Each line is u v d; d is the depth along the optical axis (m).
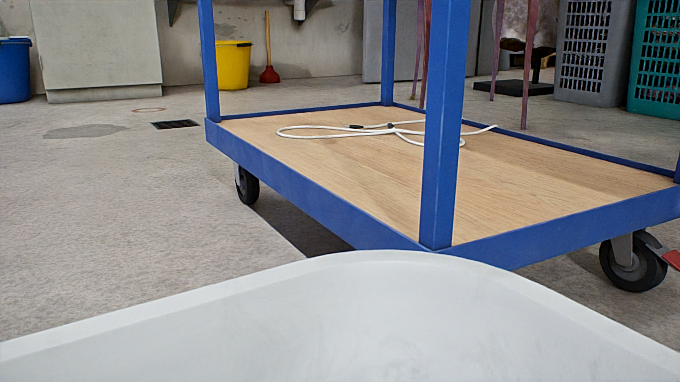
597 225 0.640
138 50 2.499
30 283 0.821
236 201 1.183
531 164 0.847
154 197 1.206
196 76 3.112
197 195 1.221
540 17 2.679
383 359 0.333
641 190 0.725
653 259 0.758
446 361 0.323
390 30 1.306
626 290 0.810
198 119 2.089
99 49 2.414
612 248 0.813
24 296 0.784
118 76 2.487
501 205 0.665
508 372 0.297
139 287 0.811
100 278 0.838
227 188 1.271
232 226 1.045
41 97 2.603
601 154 0.877
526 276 0.852
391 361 0.333
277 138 1.013
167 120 2.066
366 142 0.986
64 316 0.733
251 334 0.294
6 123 1.994
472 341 0.313
